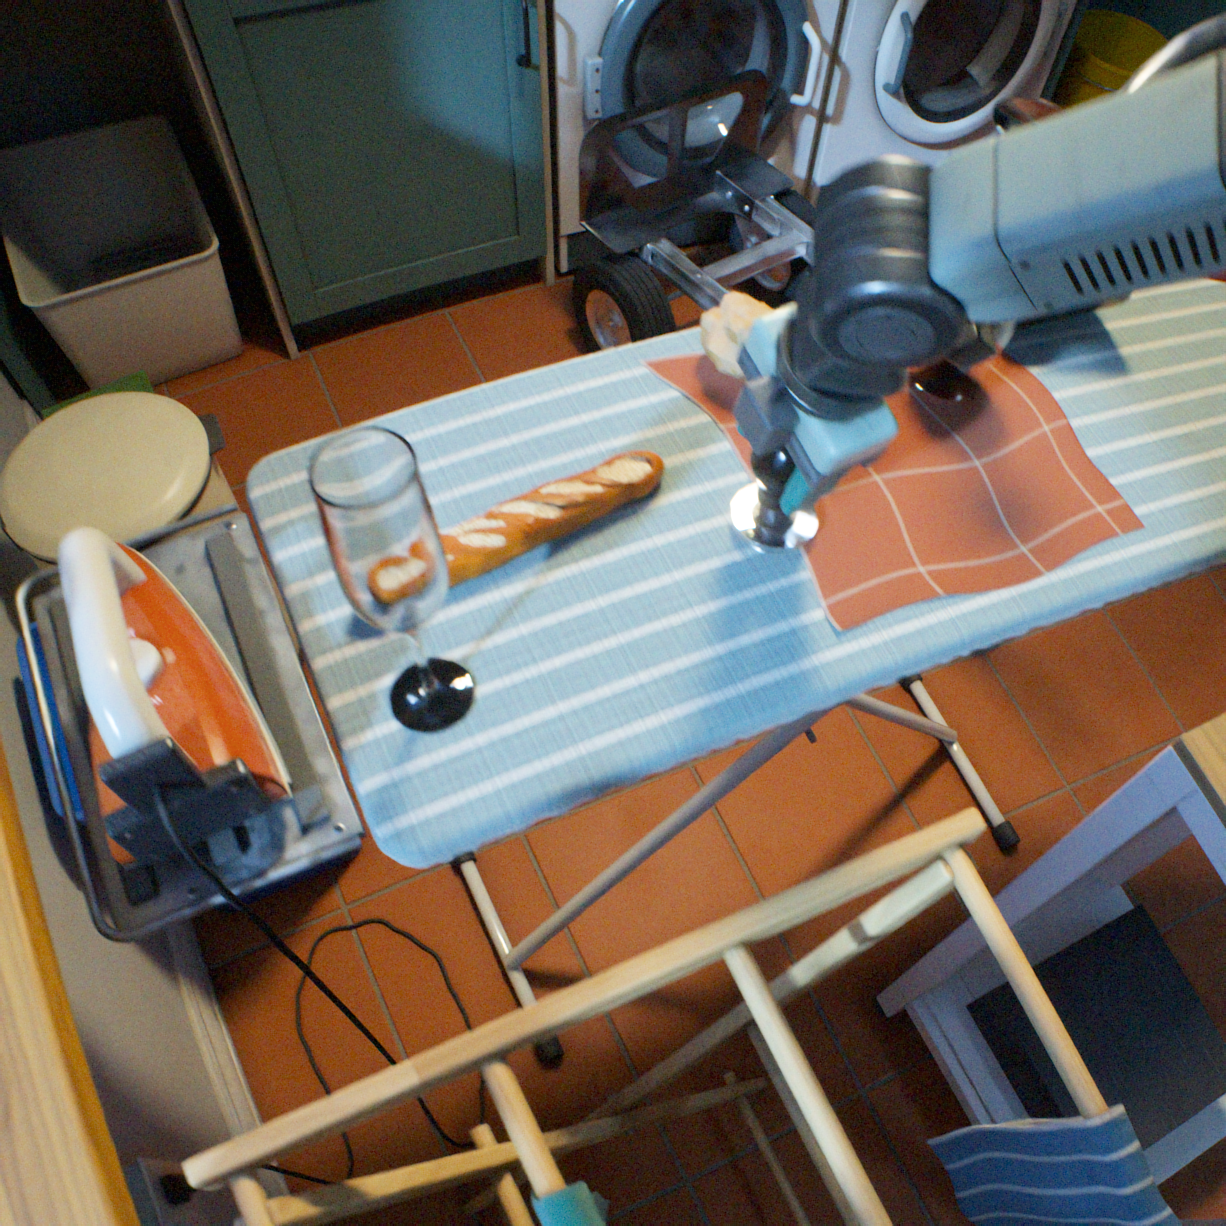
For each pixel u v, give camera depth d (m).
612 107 1.538
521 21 1.348
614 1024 1.465
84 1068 0.485
